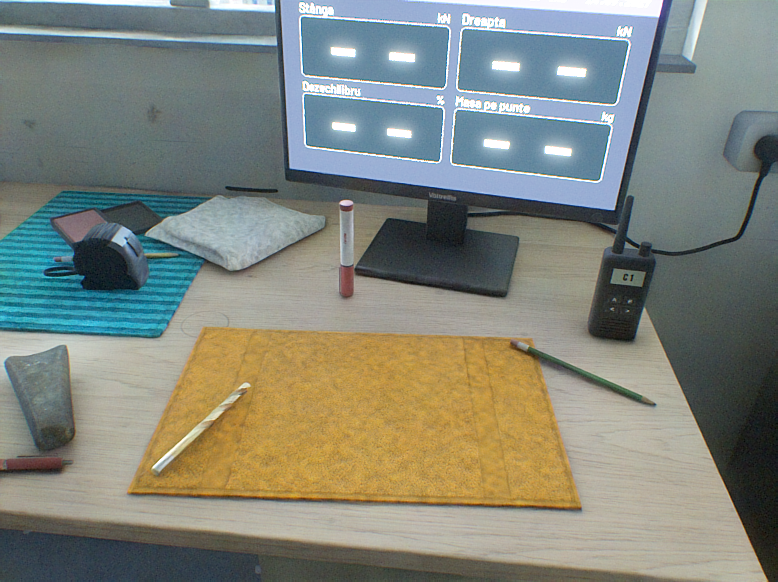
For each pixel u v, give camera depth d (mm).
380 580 600
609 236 1053
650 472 618
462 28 783
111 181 1185
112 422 656
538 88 794
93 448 625
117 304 835
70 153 1164
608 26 739
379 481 595
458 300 873
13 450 620
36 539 1403
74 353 752
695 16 980
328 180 937
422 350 768
